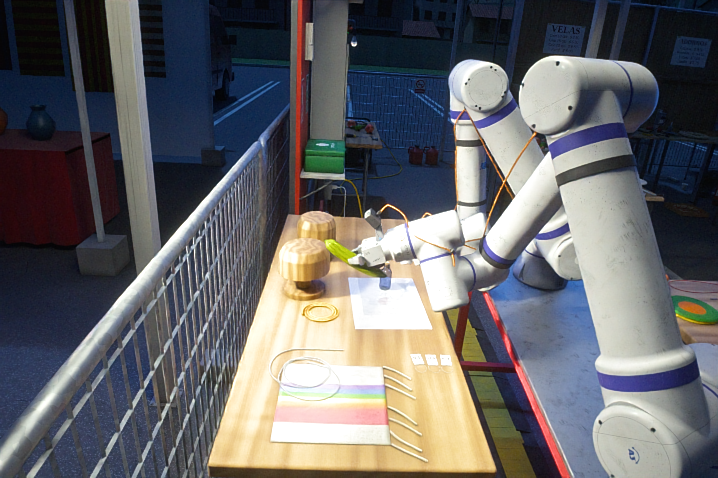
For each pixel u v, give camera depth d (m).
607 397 0.805
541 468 1.902
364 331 1.434
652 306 0.756
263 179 1.955
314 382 1.204
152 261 0.858
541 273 1.700
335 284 1.696
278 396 1.148
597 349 1.374
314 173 2.413
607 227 0.778
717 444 0.741
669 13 4.973
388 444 1.030
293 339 1.374
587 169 0.789
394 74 6.528
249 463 0.963
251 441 1.016
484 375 2.421
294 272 1.524
